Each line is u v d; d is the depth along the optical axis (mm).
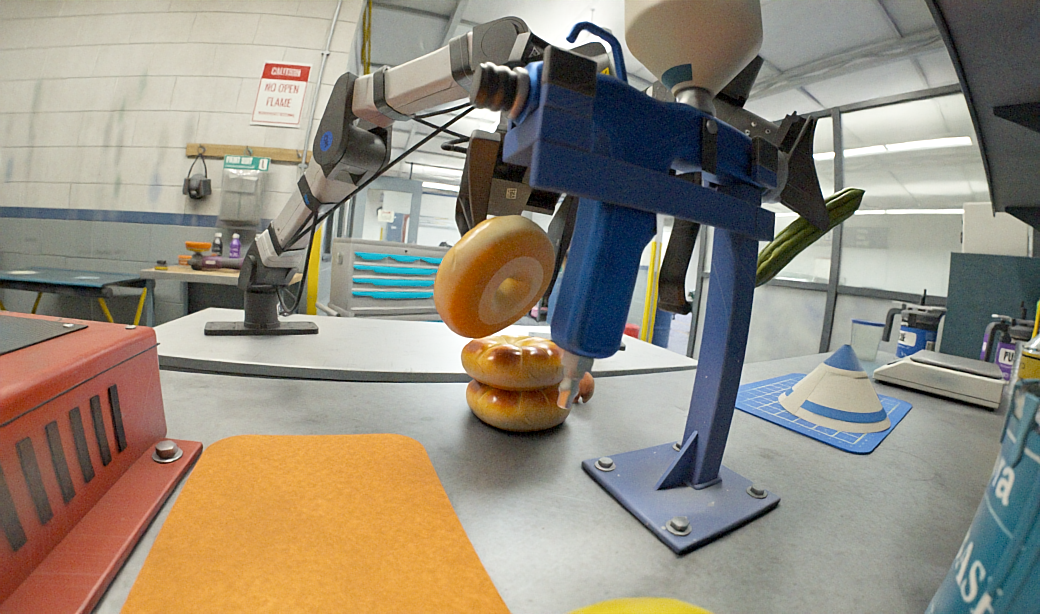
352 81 408
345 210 3636
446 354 584
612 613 78
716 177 214
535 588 143
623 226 175
